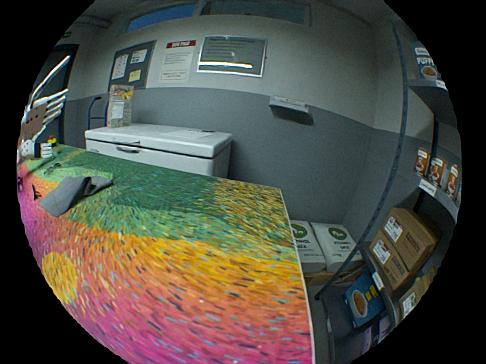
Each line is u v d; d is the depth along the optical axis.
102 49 1.041
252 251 0.261
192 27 0.985
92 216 0.230
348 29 0.804
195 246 0.251
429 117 0.390
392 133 0.828
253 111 1.199
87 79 1.183
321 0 0.715
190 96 1.205
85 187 0.279
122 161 0.544
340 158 1.228
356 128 1.125
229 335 0.111
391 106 0.807
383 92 0.885
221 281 0.192
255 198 0.455
